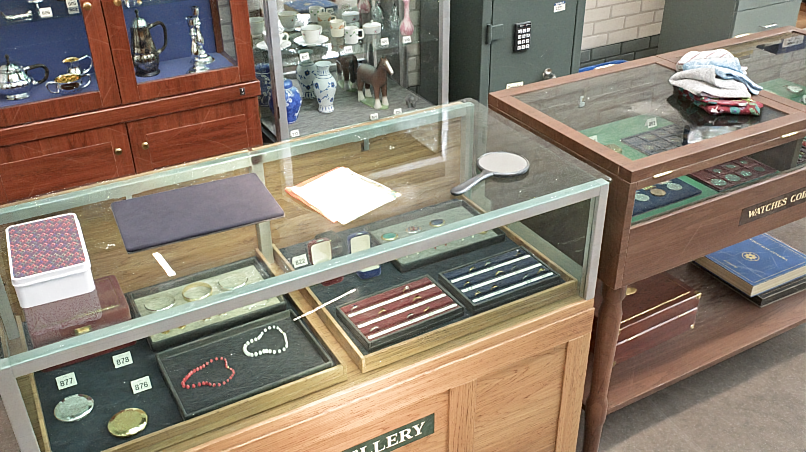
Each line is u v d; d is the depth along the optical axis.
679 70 2.192
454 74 3.600
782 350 2.615
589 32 4.357
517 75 3.522
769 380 2.490
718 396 2.431
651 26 4.570
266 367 1.586
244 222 1.508
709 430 2.308
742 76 2.031
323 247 1.884
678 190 1.956
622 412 2.376
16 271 1.286
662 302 2.298
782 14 4.319
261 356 1.616
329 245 1.873
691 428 2.316
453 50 3.554
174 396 1.495
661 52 4.652
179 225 1.497
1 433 2.330
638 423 2.336
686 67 2.118
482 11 3.280
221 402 1.477
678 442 2.269
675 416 2.359
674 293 2.336
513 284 1.801
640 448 2.251
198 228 1.487
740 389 2.456
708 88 1.985
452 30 3.518
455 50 3.539
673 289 2.354
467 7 3.367
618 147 2.152
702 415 2.361
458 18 3.450
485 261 1.883
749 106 1.954
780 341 2.656
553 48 3.557
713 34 4.293
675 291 2.345
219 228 1.489
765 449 2.243
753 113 1.950
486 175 1.668
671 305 2.285
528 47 3.457
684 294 2.331
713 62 2.086
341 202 1.575
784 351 2.611
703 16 4.320
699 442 2.268
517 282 1.813
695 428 2.316
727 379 2.497
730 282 2.536
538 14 3.430
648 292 2.342
